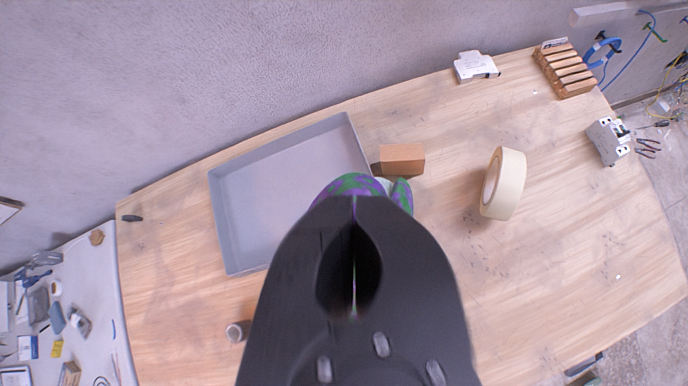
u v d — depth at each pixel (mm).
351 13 421
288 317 80
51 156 450
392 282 89
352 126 511
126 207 635
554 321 405
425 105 548
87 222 764
